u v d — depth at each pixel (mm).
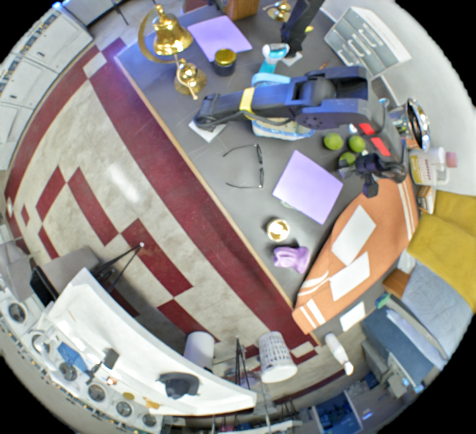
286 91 222
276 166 521
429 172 397
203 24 405
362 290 618
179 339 1764
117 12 913
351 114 154
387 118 163
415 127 338
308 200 531
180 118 490
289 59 438
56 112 1232
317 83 182
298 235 563
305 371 2006
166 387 741
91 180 1405
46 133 1272
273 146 510
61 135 1296
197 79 458
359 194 539
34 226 1488
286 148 511
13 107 718
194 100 480
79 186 1412
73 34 693
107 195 1436
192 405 969
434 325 151
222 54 380
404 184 527
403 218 558
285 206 545
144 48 242
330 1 280
